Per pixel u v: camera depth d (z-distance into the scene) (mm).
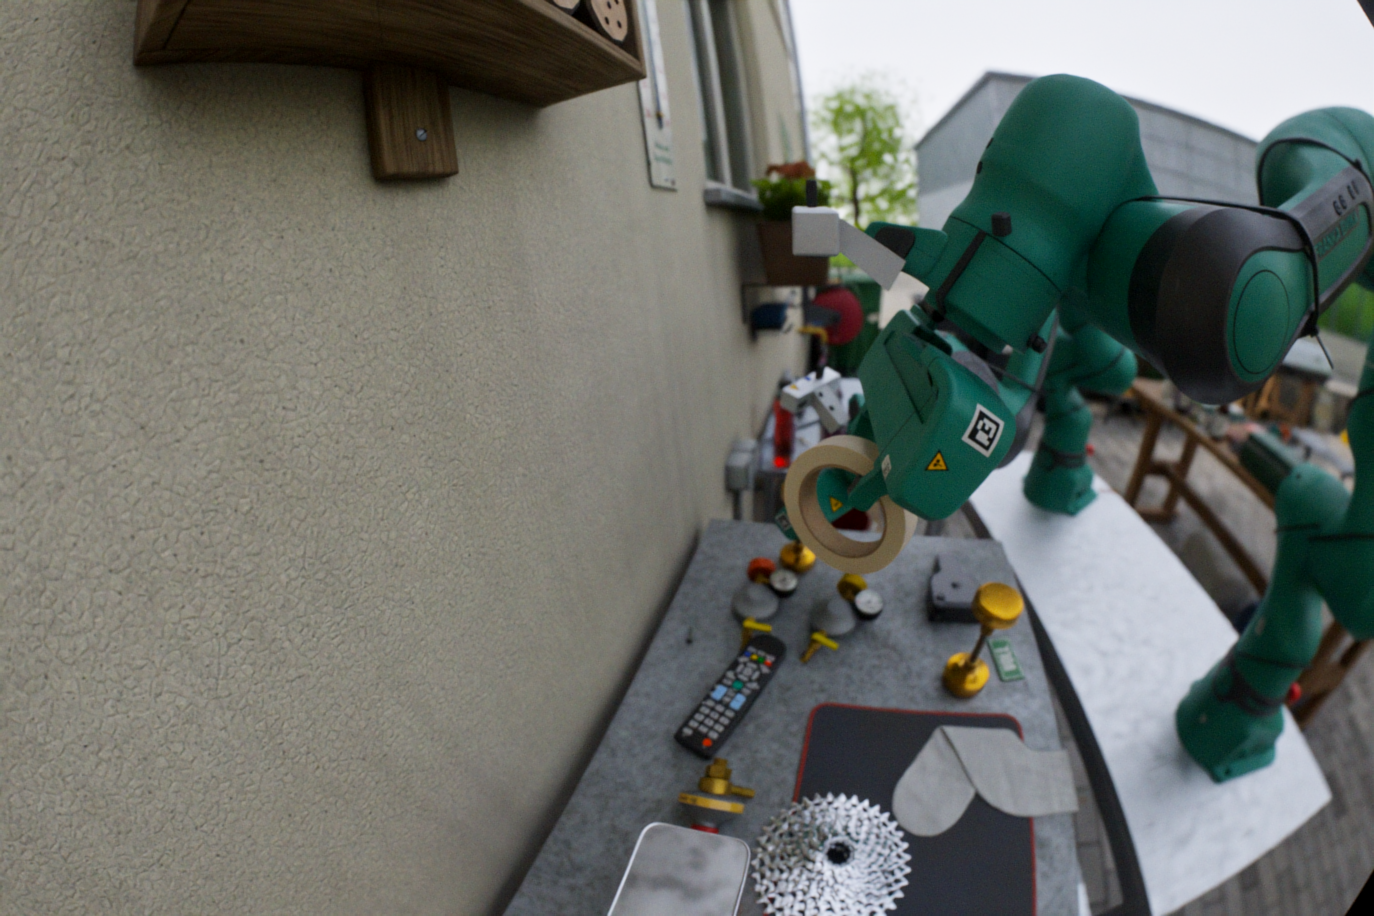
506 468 337
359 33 132
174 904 66
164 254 107
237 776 129
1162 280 118
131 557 103
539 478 378
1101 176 144
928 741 378
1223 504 1557
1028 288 190
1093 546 656
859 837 283
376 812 203
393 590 239
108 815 60
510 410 338
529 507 367
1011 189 179
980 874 234
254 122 127
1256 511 1364
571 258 397
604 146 429
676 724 466
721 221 891
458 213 265
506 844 321
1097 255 175
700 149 740
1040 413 3130
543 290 363
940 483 207
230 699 136
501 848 314
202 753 115
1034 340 209
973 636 490
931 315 294
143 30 52
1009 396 422
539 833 372
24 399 59
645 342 566
